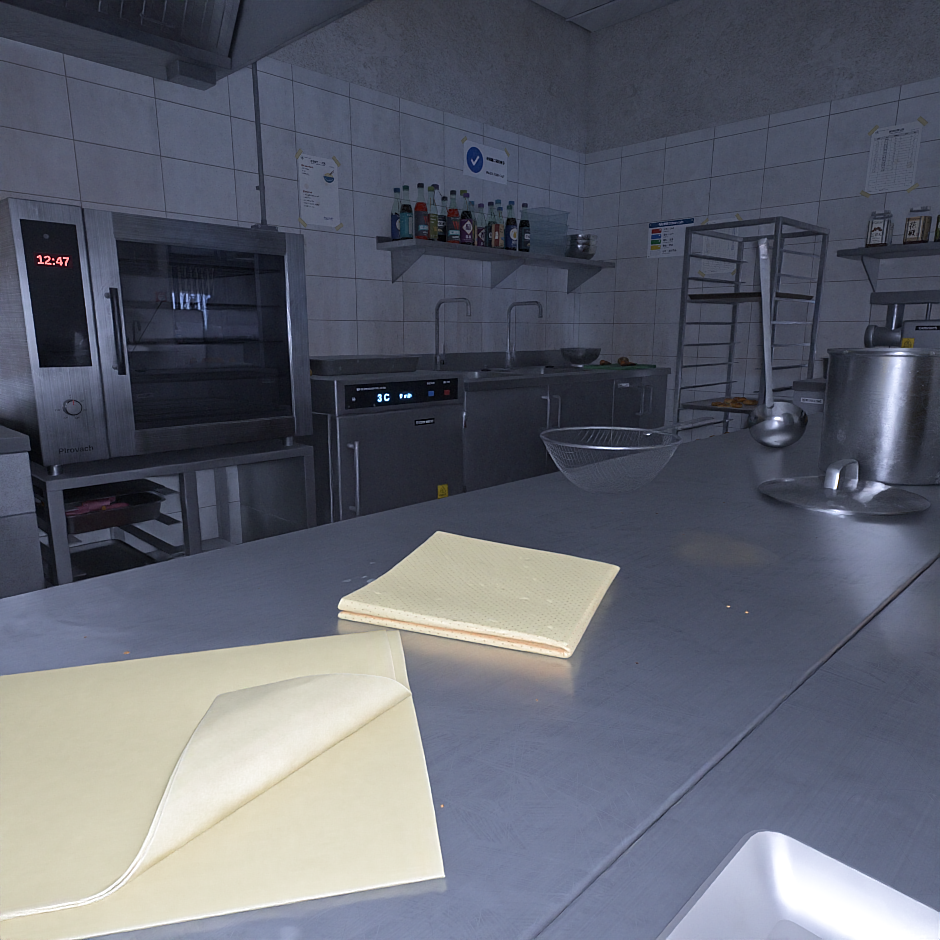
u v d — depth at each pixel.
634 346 4.527
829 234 3.643
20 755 0.376
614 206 4.487
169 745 0.385
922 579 0.666
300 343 2.447
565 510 0.910
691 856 0.315
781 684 0.467
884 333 3.168
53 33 2.297
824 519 0.872
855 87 3.478
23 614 0.577
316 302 3.315
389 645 0.480
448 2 3.615
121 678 0.445
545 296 4.507
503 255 3.757
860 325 3.601
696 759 0.385
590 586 0.610
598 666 0.489
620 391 4.018
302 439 2.723
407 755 0.382
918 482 1.058
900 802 0.353
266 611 0.582
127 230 2.003
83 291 1.945
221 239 2.197
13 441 1.820
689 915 0.255
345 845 0.317
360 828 0.327
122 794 0.346
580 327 4.799
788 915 0.282
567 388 3.655
